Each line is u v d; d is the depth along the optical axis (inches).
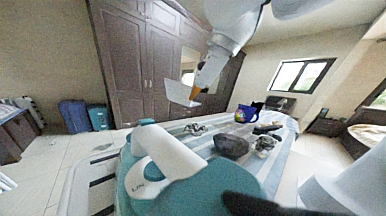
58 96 58.62
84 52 57.63
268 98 111.14
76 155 42.69
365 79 86.33
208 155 10.37
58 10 47.36
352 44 70.96
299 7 5.75
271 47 102.25
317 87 85.85
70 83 59.35
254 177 2.73
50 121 60.87
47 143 47.64
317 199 7.03
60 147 46.11
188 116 103.00
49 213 24.64
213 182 2.45
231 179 2.59
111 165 8.34
